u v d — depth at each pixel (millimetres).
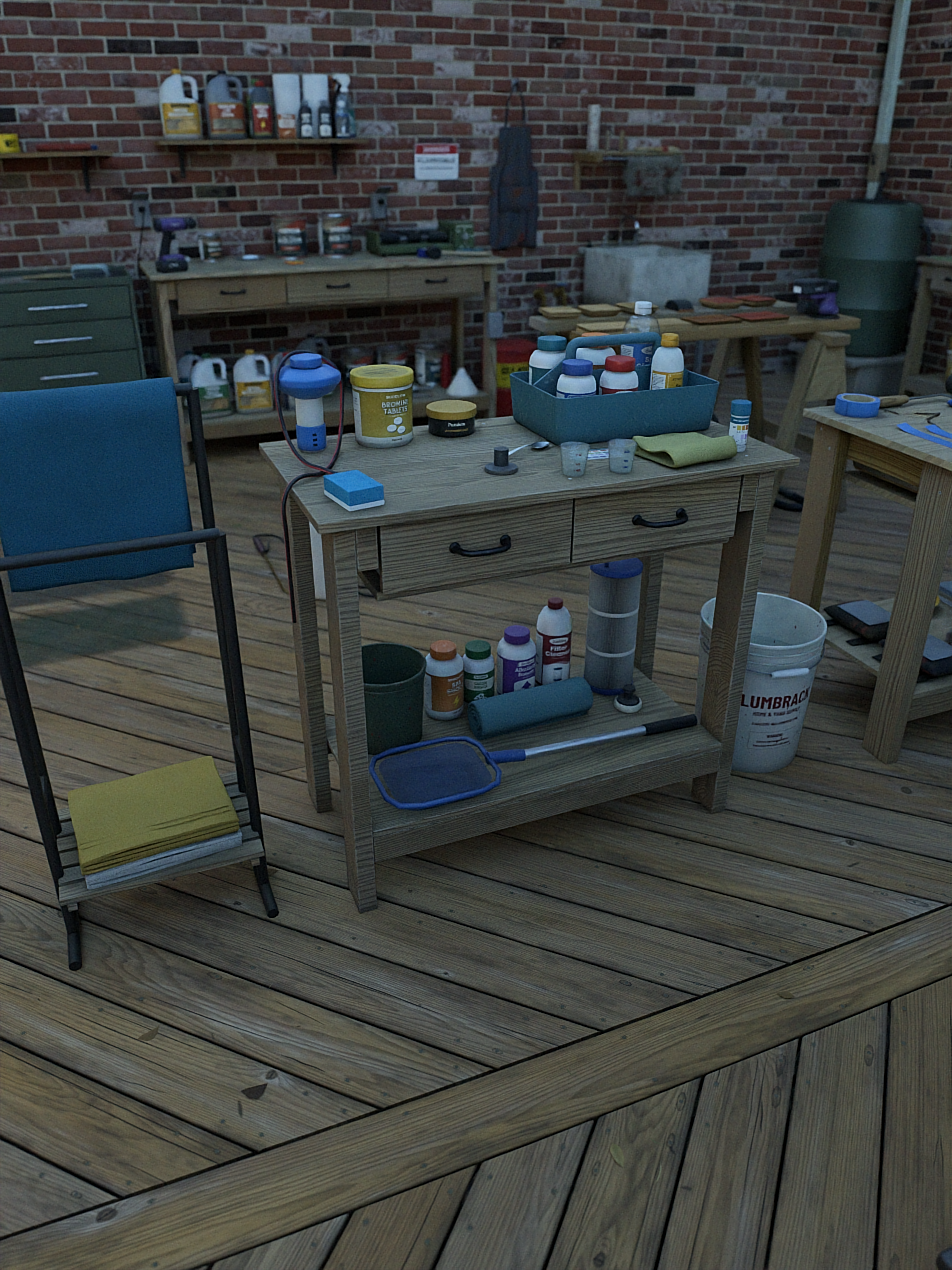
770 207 5916
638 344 2033
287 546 1715
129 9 4252
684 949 1865
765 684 2255
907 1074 1606
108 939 1883
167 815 1870
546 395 1892
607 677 2317
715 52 5366
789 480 4427
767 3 5357
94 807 1886
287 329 5124
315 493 1656
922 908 1959
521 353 5146
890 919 1933
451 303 5319
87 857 1759
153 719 2602
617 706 2263
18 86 4216
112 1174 1447
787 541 3757
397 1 4651
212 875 2051
